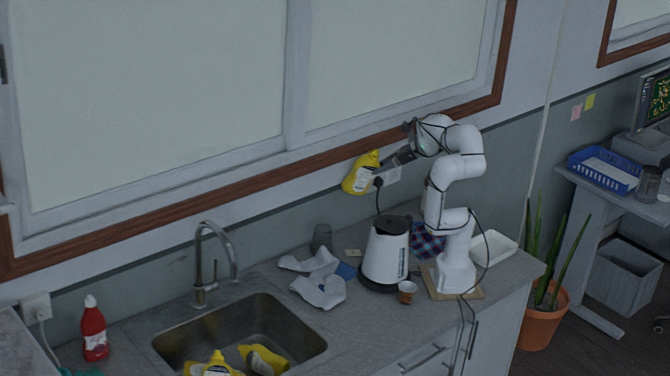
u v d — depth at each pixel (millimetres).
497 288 2691
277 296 2632
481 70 3161
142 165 2400
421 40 2877
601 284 4029
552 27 3324
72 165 2249
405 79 2913
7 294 2220
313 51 2578
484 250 2879
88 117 2215
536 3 3178
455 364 2786
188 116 2428
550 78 3475
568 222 3876
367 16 2659
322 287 2679
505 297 2802
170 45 2279
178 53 2308
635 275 3847
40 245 2223
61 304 2354
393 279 2646
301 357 2581
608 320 3945
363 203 3025
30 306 2250
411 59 2887
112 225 2342
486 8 3028
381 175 2970
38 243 2216
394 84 2888
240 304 2628
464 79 3134
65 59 2096
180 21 2265
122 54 2196
